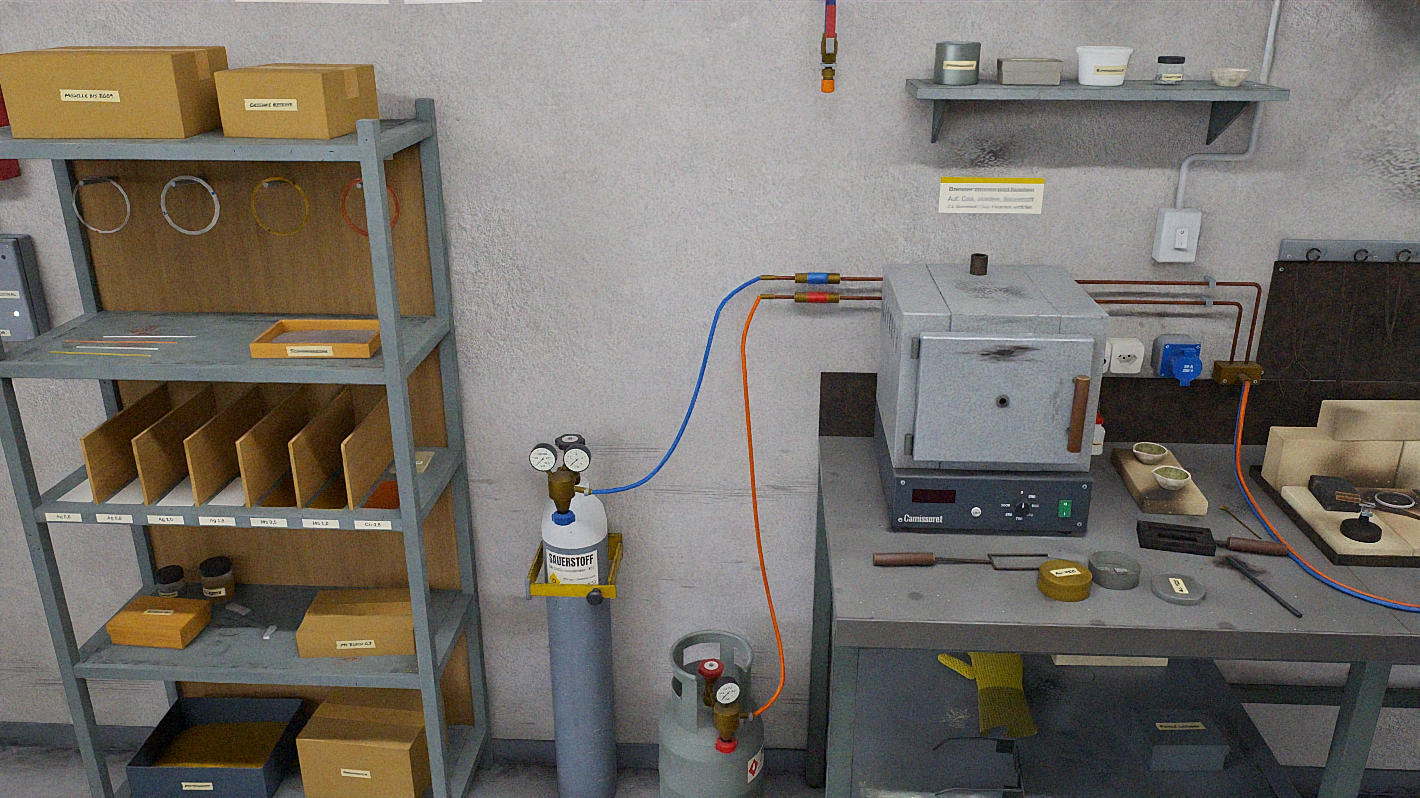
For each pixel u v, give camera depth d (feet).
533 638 8.312
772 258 7.153
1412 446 6.536
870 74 6.706
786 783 8.511
